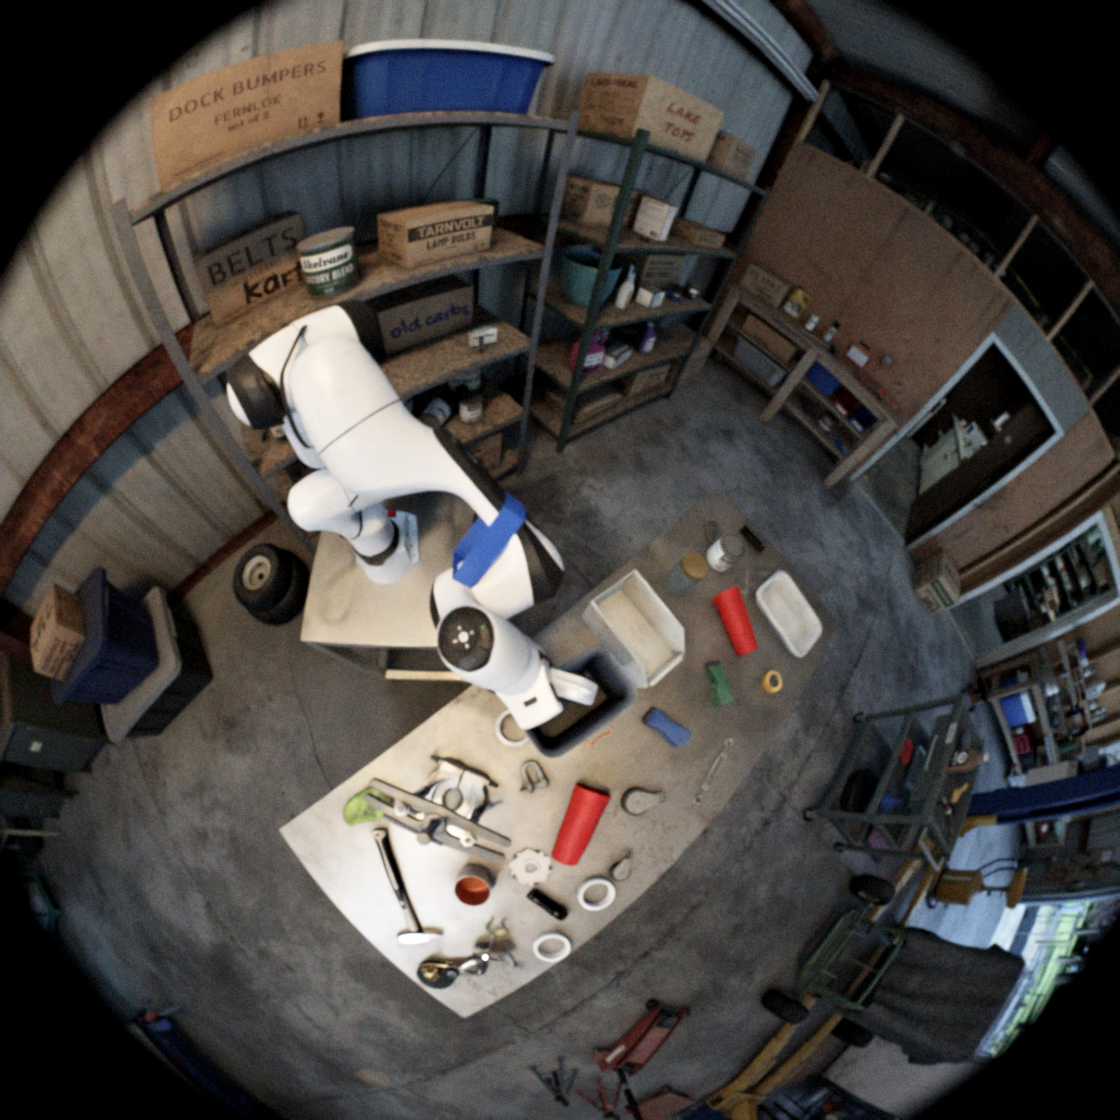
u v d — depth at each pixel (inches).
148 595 38.39
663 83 18.79
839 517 103.12
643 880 26.28
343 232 21.53
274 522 66.21
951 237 35.02
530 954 21.09
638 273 66.16
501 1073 22.48
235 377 9.85
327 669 57.15
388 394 12.57
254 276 21.19
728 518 46.53
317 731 51.88
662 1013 34.04
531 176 44.50
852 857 55.93
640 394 98.66
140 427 27.17
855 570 94.49
